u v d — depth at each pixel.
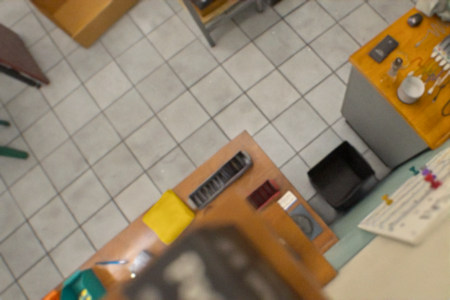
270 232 0.258
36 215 1.772
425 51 1.159
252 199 0.921
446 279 0.243
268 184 0.994
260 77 1.931
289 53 1.961
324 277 0.540
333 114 1.896
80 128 1.866
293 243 0.549
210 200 0.964
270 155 1.849
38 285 1.703
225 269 0.162
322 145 1.862
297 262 0.258
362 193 1.817
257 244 0.256
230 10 2.011
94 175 1.817
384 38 1.149
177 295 0.156
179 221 0.940
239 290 0.157
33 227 1.759
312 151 1.856
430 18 1.184
